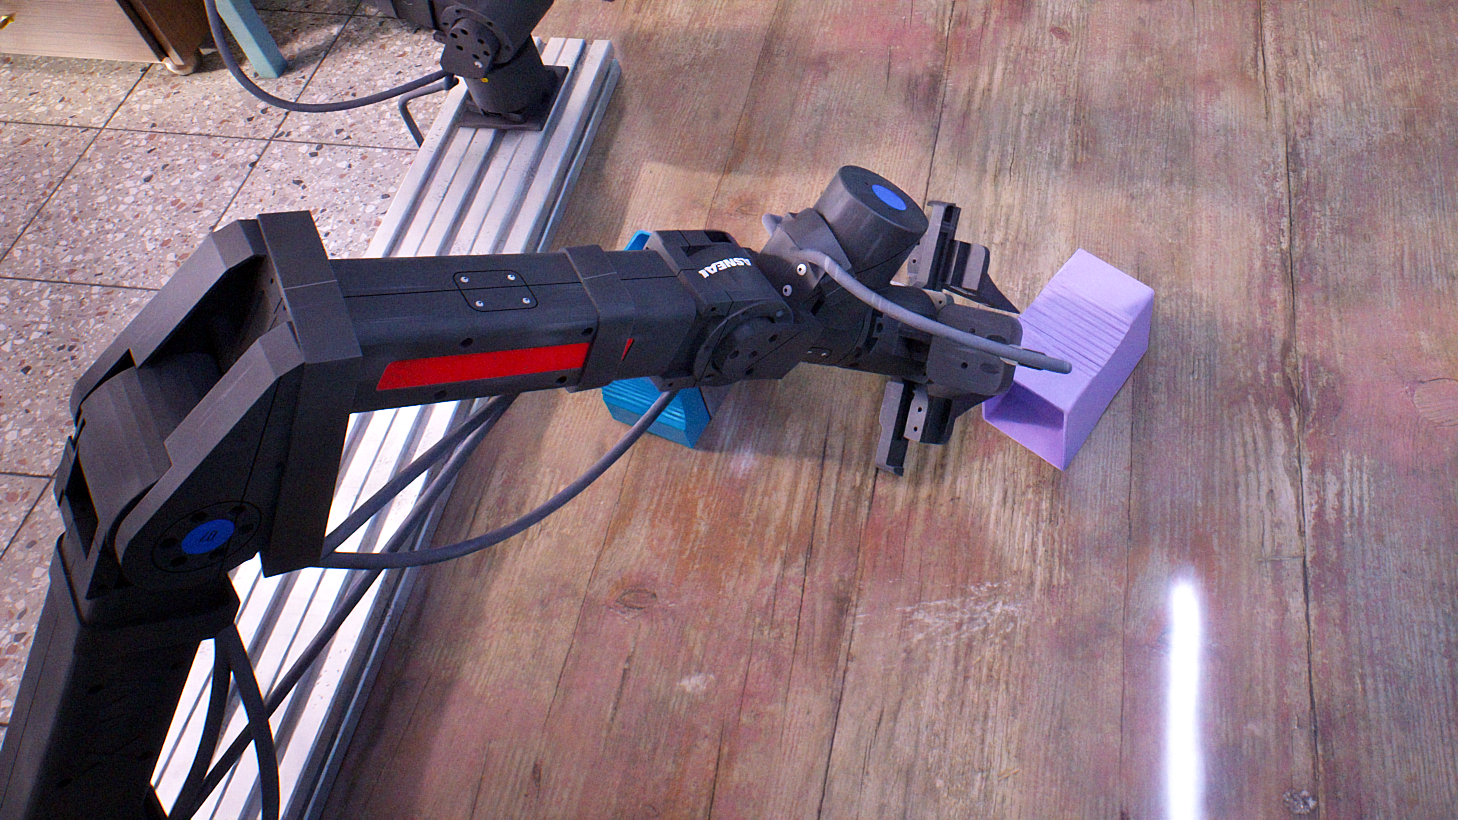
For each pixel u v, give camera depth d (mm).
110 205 2078
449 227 997
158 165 2134
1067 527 868
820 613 831
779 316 691
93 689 533
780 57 1174
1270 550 856
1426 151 1091
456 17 976
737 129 1115
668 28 1201
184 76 2273
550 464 903
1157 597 836
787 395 938
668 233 683
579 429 921
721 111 1130
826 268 687
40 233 2040
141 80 2268
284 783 729
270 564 519
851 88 1147
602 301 608
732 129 1115
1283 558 852
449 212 1006
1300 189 1064
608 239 1036
